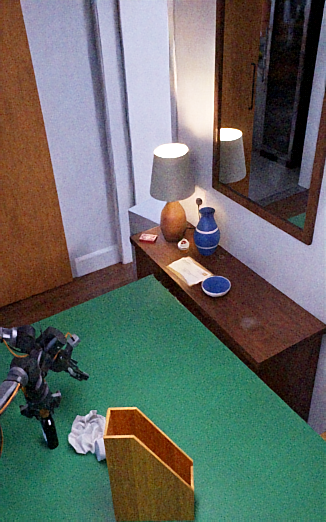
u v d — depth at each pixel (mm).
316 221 1895
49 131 3384
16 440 1601
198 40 2264
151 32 3357
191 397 1706
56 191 3534
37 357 1332
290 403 2149
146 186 3863
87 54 3308
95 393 1747
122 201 3854
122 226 3960
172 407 1673
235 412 1641
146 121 3616
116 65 3365
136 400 1708
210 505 1377
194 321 2053
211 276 2264
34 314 3628
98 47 3276
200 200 2607
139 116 3567
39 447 1572
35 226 3565
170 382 1770
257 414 1630
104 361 1881
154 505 1312
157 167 2378
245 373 1788
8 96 3101
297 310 2079
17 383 1209
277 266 2196
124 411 1242
